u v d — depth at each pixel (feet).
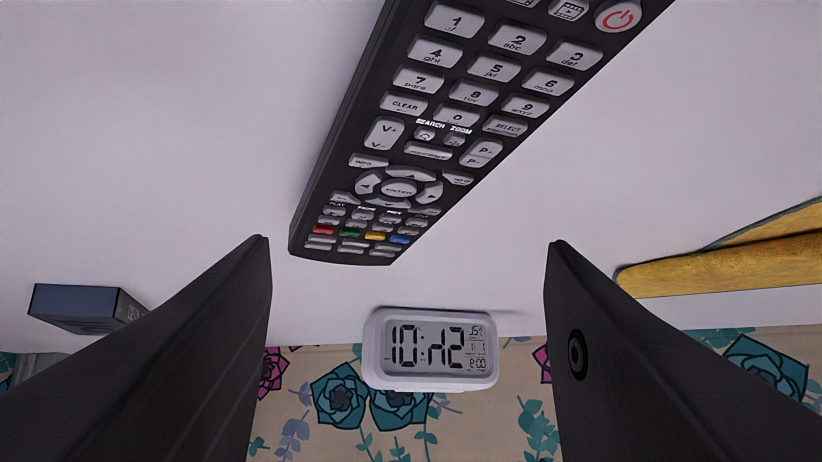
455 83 0.454
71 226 1.006
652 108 0.631
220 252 1.158
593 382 0.244
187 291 0.239
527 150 0.728
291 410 2.426
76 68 0.560
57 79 0.578
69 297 1.409
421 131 0.513
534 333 2.189
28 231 1.031
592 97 0.610
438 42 0.402
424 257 1.193
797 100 0.616
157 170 0.784
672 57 0.544
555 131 0.681
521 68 0.436
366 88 0.465
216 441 0.242
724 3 0.474
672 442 0.178
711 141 0.705
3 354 2.724
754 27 0.503
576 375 0.263
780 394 0.179
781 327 2.023
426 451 2.212
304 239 0.799
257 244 0.297
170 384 0.197
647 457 0.195
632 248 1.133
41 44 0.524
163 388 0.192
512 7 0.375
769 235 1.037
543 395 2.165
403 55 0.420
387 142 0.532
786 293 1.523
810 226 0.987
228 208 0.922
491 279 1.375
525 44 0.401
